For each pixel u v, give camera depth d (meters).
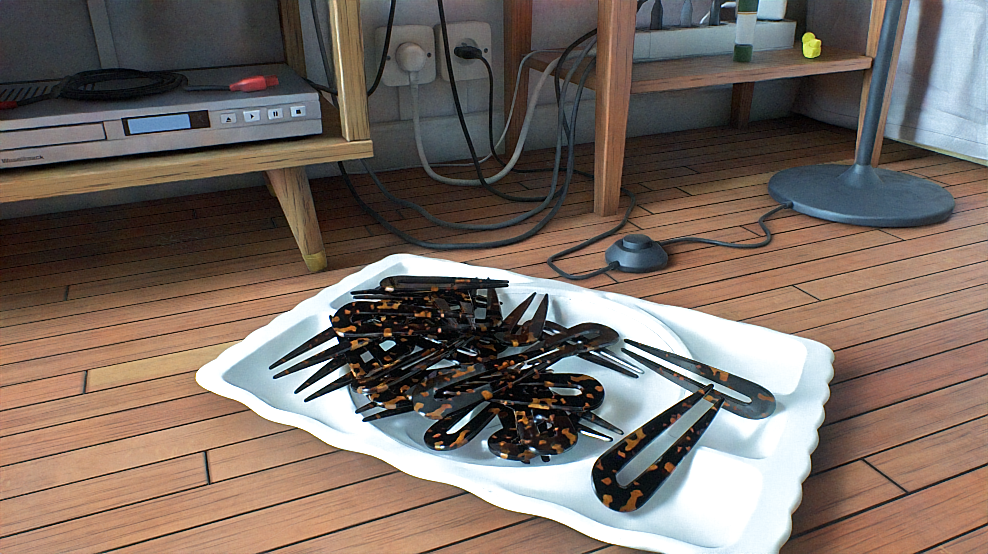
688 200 1.039
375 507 0.500
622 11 0.885
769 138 1.327
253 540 0.475
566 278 0.818
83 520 0.493
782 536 0.430
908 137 1.189
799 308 0.747
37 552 0.468
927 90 1.155
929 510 0.491
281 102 0.747
